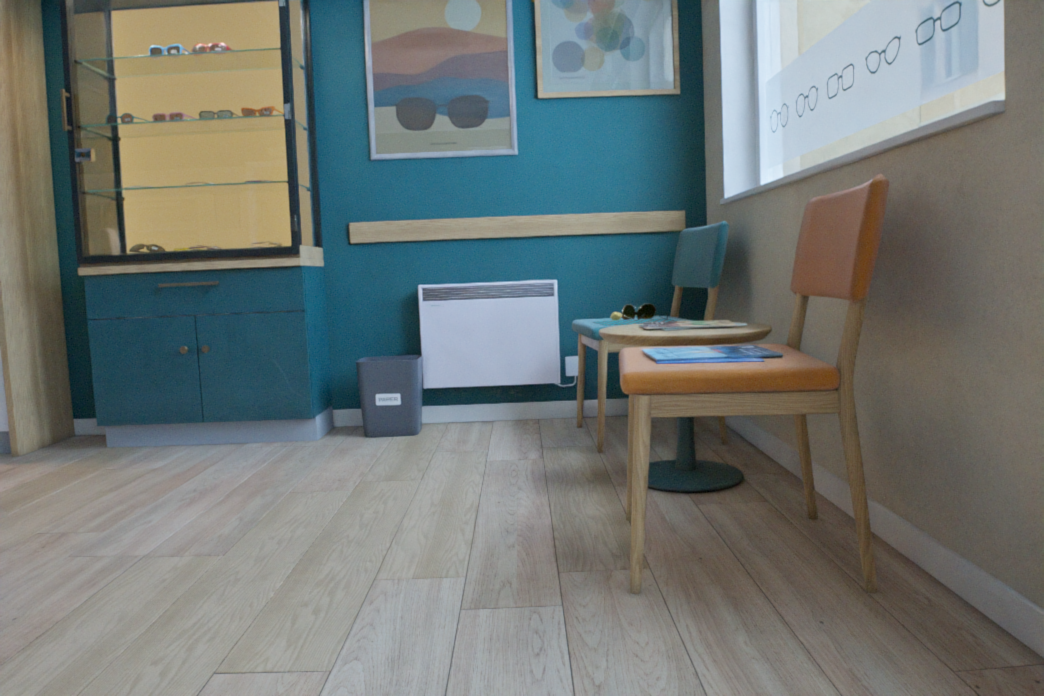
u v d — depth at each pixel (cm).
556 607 147.6
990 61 152.5
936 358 151.4
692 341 207.0
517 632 137.7
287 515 212.3
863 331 184.4
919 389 158.5
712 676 119.7
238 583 164.3
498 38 325.8
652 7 325.6
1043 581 120.0
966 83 161.5
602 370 271.0
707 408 148.4
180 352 302.1
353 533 195.4
